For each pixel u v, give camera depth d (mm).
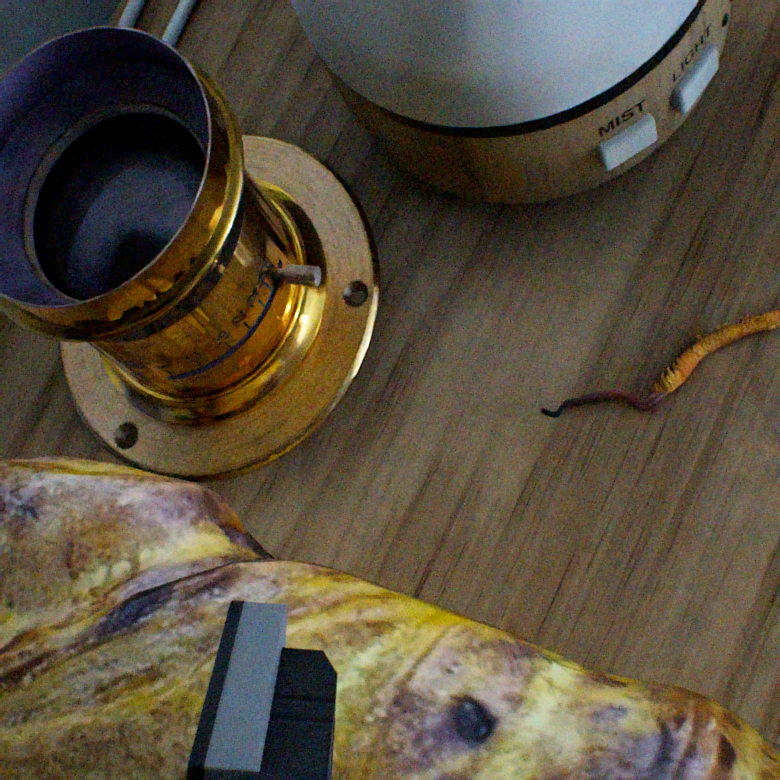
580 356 365
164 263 295
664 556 344
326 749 144
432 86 317
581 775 205
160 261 294
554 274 374
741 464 345
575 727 212
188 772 133
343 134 405
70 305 295
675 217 369
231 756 134
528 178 352
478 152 341
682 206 369
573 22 301
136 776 214
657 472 350
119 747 217
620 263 369
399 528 365
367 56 319
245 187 329
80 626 232
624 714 214
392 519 366
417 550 362
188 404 364
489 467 363
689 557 342
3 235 327
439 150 346
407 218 391
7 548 249
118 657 227
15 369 414
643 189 373
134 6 435
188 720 215
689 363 351
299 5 330
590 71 314
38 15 456
